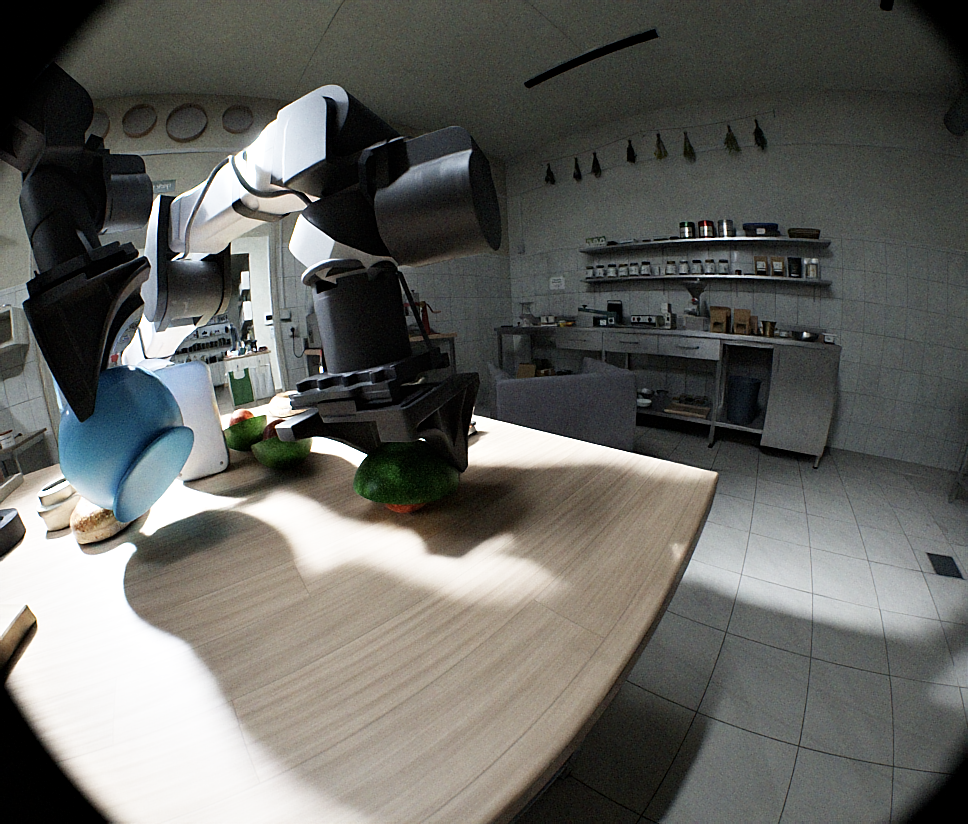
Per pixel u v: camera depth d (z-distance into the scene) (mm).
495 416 1563
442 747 73
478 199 135
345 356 167
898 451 1494
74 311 86
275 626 115
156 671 64
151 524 168
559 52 1551
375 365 173
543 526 207
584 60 1573
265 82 1283
